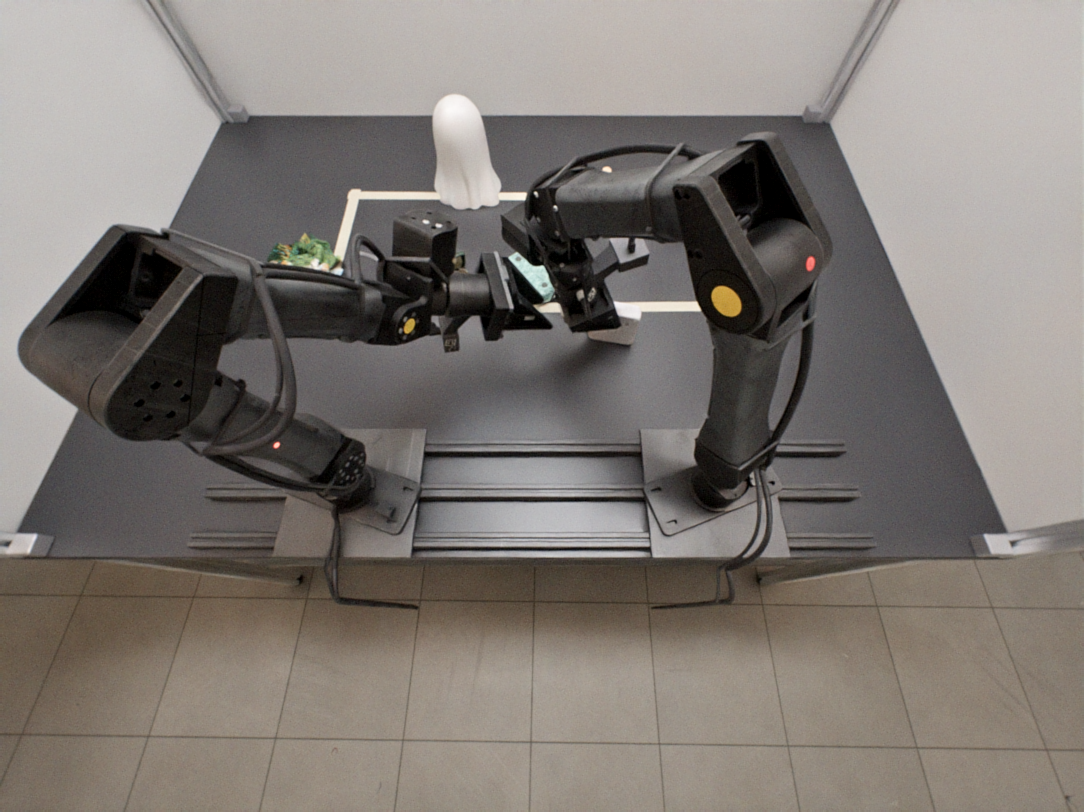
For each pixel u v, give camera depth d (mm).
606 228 431
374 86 1008
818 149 1013
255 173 978
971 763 1141
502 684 1215
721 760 1143
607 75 988
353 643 1258
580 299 596
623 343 780
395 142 1023
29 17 663
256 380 755
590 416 726
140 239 302
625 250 591
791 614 1290
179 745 1157
